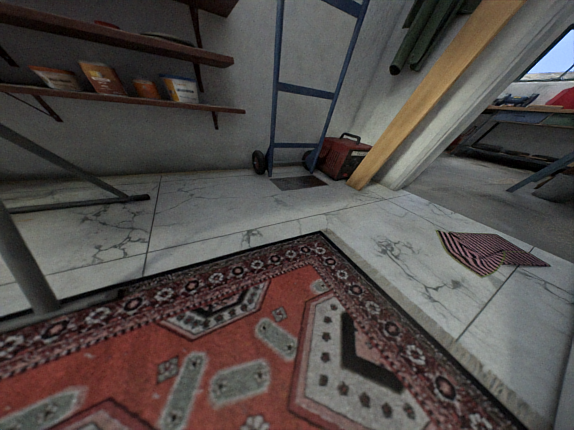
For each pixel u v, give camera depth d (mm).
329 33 736
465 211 930
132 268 420
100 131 681
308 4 639
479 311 424
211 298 373
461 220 833
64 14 462
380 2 723
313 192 923
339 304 393
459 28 649
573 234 837
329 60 820
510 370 325
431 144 831
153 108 693
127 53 557
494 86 623
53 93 464
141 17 514
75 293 357
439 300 438
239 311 356
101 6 474
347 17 717
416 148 898
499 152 2480
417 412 260
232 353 296
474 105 675
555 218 985
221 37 615
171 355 285
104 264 421
